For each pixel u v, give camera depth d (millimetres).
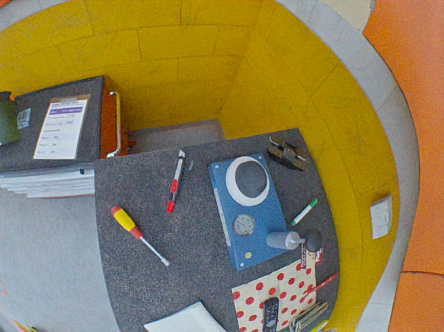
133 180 486
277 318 261
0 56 558
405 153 165
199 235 420
